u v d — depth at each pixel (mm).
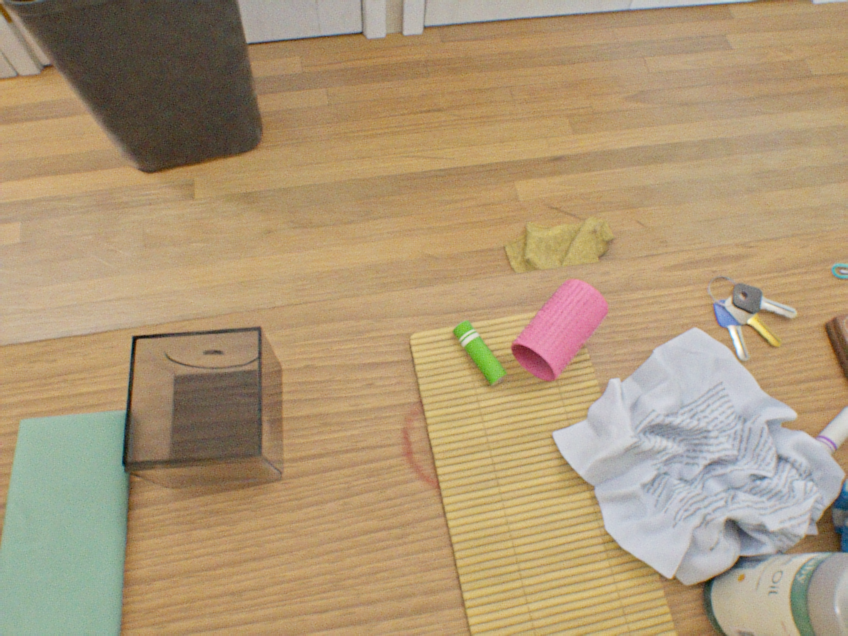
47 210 1356
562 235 1357
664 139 1514
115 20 1008
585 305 415
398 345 444
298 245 1351
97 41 1034
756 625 327
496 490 403
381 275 1332
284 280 1316
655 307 465
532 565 386
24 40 1426
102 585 364
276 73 1537
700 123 1540
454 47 1599
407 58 1576
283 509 396
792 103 1584
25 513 377
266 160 1433
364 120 1492
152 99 1192
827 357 456
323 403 424
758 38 1671
